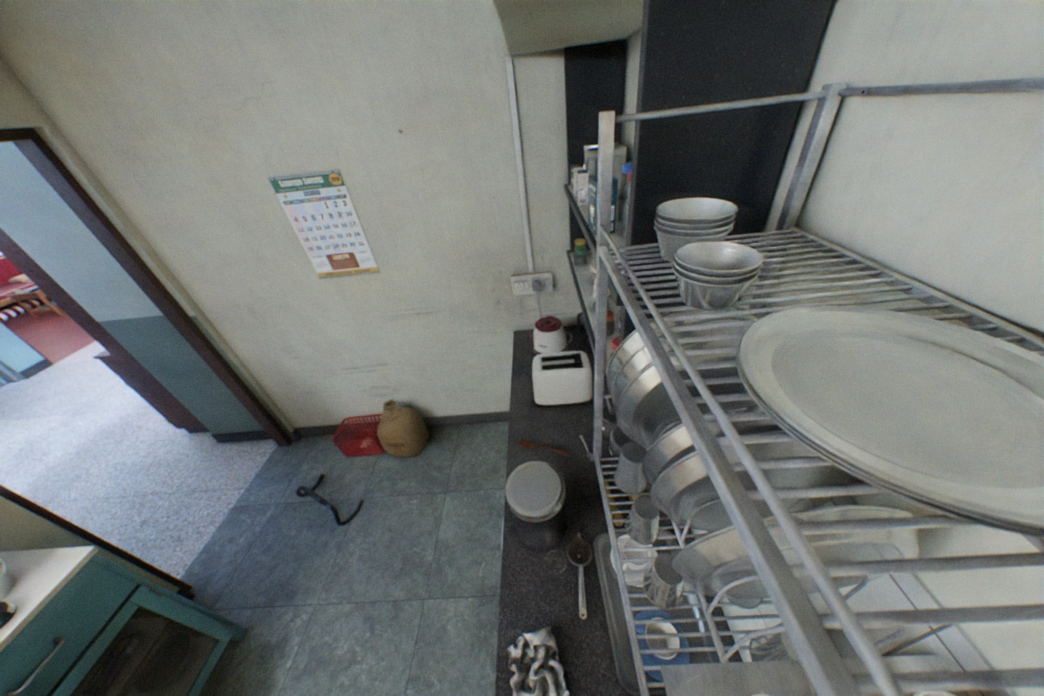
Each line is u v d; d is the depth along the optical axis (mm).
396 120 1411
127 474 2479
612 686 770
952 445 190
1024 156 271
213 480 2355
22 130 1340
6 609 938
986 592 321
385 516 2010
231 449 2575
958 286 321
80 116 1391
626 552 970
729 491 190
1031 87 254
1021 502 155
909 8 341
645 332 323
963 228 314
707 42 436
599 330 615
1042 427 193
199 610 1413
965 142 307
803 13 421
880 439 197
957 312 307
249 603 1706
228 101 1367
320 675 1453
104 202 1544
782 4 416
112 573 1139
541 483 976
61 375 3735
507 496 955
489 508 1985
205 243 1711
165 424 2888
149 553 1973
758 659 502
